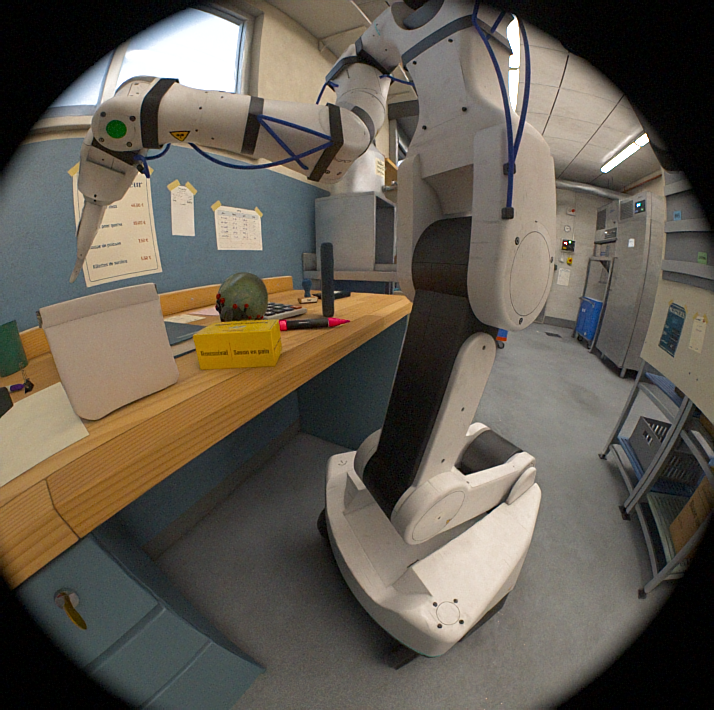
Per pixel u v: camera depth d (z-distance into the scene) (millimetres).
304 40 705
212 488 929
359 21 619
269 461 1219
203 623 365
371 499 659
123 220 487
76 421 181
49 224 332
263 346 286
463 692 367
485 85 193
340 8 523
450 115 233
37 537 85
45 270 357
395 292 3956
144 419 194
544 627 474
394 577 480
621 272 1967
